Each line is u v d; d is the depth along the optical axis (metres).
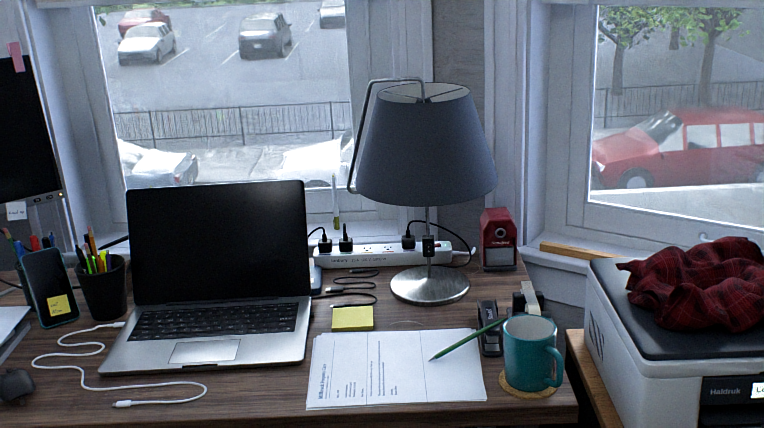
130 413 1.180
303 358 1.279
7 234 1.489
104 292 1.434
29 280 1.452
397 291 1.487
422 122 1.301
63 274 1.482
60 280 1.477
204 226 1.477
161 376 1.273
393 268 1.615
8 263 1.934
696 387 1.054
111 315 1.460
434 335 1.345
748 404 1.119
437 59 1.748
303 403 1.180
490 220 1.537
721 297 1.084
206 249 1.479
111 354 1.322
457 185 1.317
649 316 1.139
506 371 1.181
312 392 1.202
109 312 1.456
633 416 1.102
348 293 1.512
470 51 1.721
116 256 1.493
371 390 1.198
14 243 1.490
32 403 1.219
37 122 1.536
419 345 1.317
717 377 1.050
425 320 1.401
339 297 1.505
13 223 1.909
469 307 1.438
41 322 1.439
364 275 1.591
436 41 1.733
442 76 1.762
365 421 1.153
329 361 1.284
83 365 1.319
